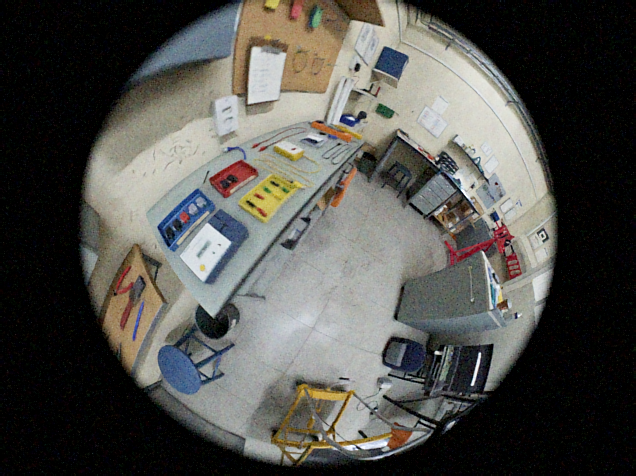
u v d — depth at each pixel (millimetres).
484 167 1056
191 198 252
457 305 507
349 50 386
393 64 626
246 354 634
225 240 207
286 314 883
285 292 968
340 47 322
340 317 961
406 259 1442
